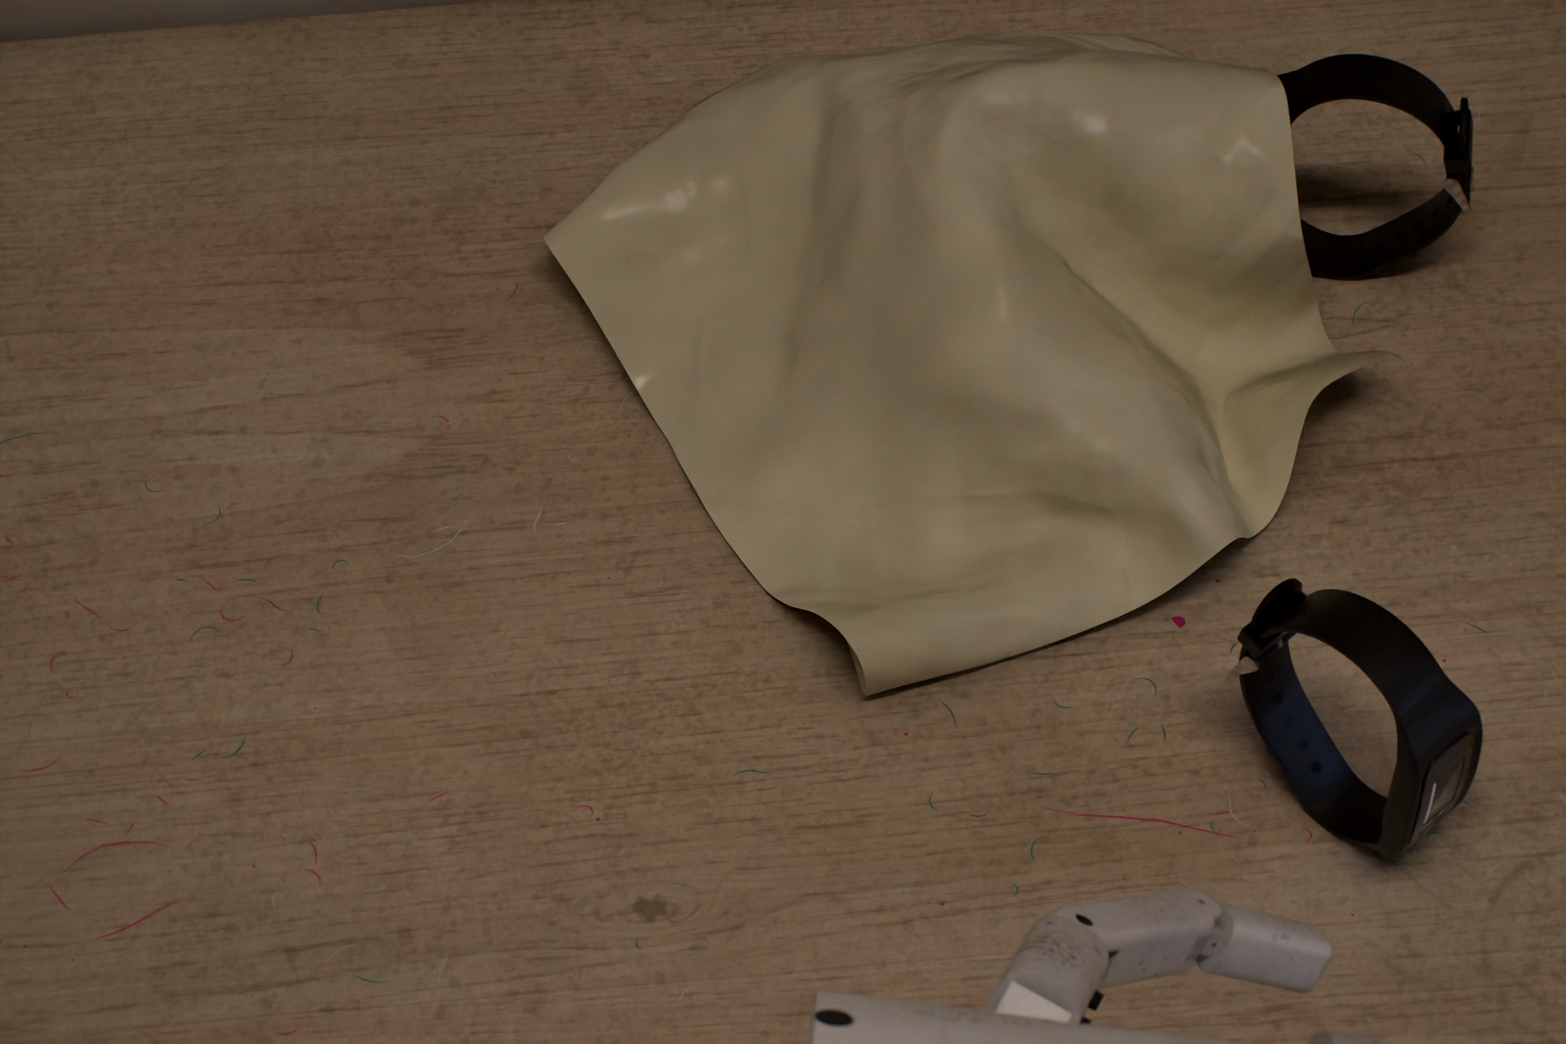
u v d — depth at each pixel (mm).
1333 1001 861
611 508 974
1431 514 962
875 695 928
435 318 1024
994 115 960
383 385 1007
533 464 985
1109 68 966
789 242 997
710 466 979
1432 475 971
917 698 927
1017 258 947
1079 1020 624
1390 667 833
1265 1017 859
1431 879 884
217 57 1101
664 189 1011
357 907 890
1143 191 961
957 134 956
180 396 1007
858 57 1015
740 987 871
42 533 976
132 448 995
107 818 911
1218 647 934
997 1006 628
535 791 912
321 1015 870
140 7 1110
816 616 946
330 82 1092
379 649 944
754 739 920
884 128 974
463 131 1075
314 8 1117
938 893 887
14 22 1111
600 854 898
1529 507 962
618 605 951
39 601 960
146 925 889
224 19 1118
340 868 898
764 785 911
